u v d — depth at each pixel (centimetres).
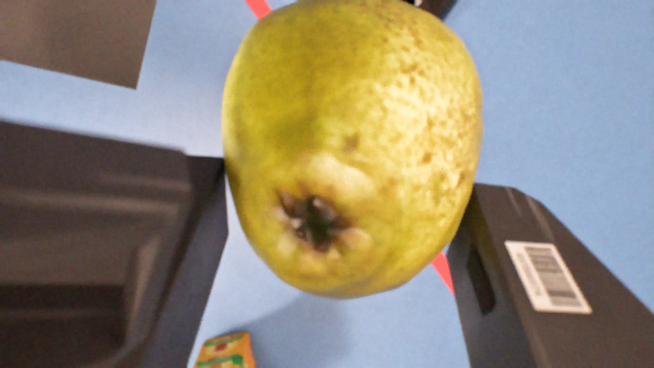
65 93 35.5
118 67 11.3
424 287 39.9
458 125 8.1
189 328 8.6
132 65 11.4
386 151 7.2
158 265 5.1
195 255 8.6
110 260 6.0
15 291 5.5
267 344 39.5
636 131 39.6
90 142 5.0
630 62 38.7
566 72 38.4
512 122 38.6
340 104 7.1
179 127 36.5
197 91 36.3
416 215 7.8
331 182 7.0
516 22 37.5
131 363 6.2
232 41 36.0
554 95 38.6
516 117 38.6
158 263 5.1
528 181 39.4
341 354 40.1
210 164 10.0
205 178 9.6
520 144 38.9
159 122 36.3
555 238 9.1
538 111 38.7
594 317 7.6
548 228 9.3
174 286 7.4
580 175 39.7
